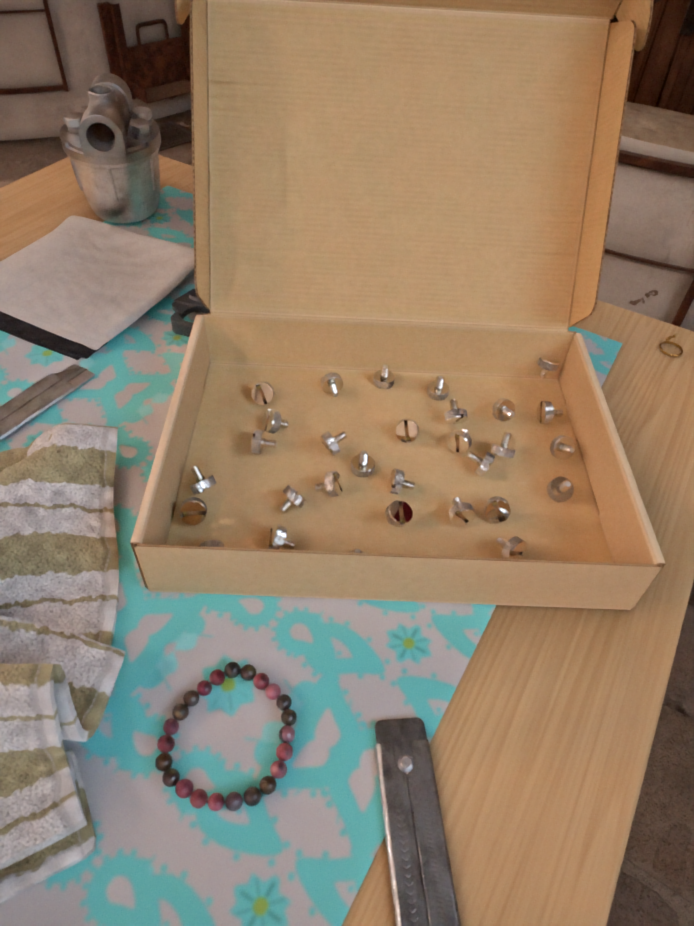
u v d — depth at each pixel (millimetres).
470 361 496
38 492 380
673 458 458
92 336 506
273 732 319
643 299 1344
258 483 423
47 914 267
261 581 357
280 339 483
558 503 423
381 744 313
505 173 444
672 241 1247
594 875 285
